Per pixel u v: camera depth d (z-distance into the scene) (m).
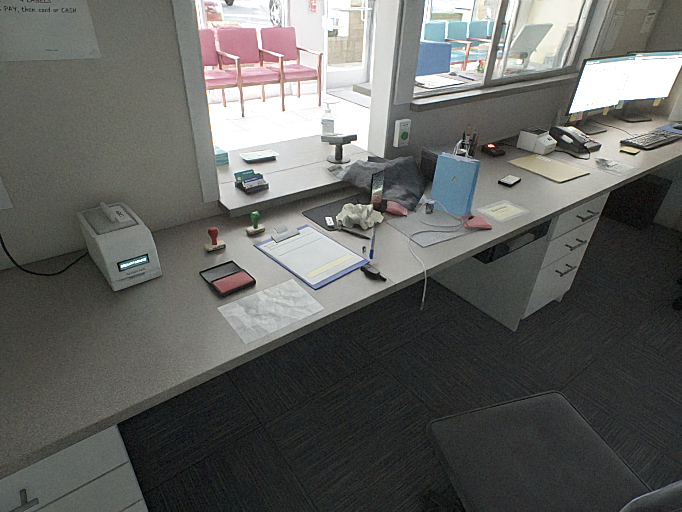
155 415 1.730
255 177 1.642
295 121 5.268
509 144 2.459
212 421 1.716
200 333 1.077
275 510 1.446
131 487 1.032
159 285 1.233
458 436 1.177
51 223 1.289
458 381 1.939
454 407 1.821
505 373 1.993
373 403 1.818
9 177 1.178
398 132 1.933
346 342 2.114
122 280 1.192
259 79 5.239
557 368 2.035
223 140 4.557
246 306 1.170
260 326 1.106
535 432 1.209
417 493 1.513
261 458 1.594
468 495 1.060
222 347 1.040
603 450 1.172
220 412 1.751
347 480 1.539
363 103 6.145
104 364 0.983
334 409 1.785
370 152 2.069
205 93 1.383
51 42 1.103
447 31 7.450
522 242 1.683
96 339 1.047
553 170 2.117
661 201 3.181
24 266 1.283
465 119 2.247
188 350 1.028
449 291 2.500
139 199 1.410
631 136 2.670
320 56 5.579
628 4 2.697
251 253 1.393
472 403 1.842
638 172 2.155
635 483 1.102
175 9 1.220
